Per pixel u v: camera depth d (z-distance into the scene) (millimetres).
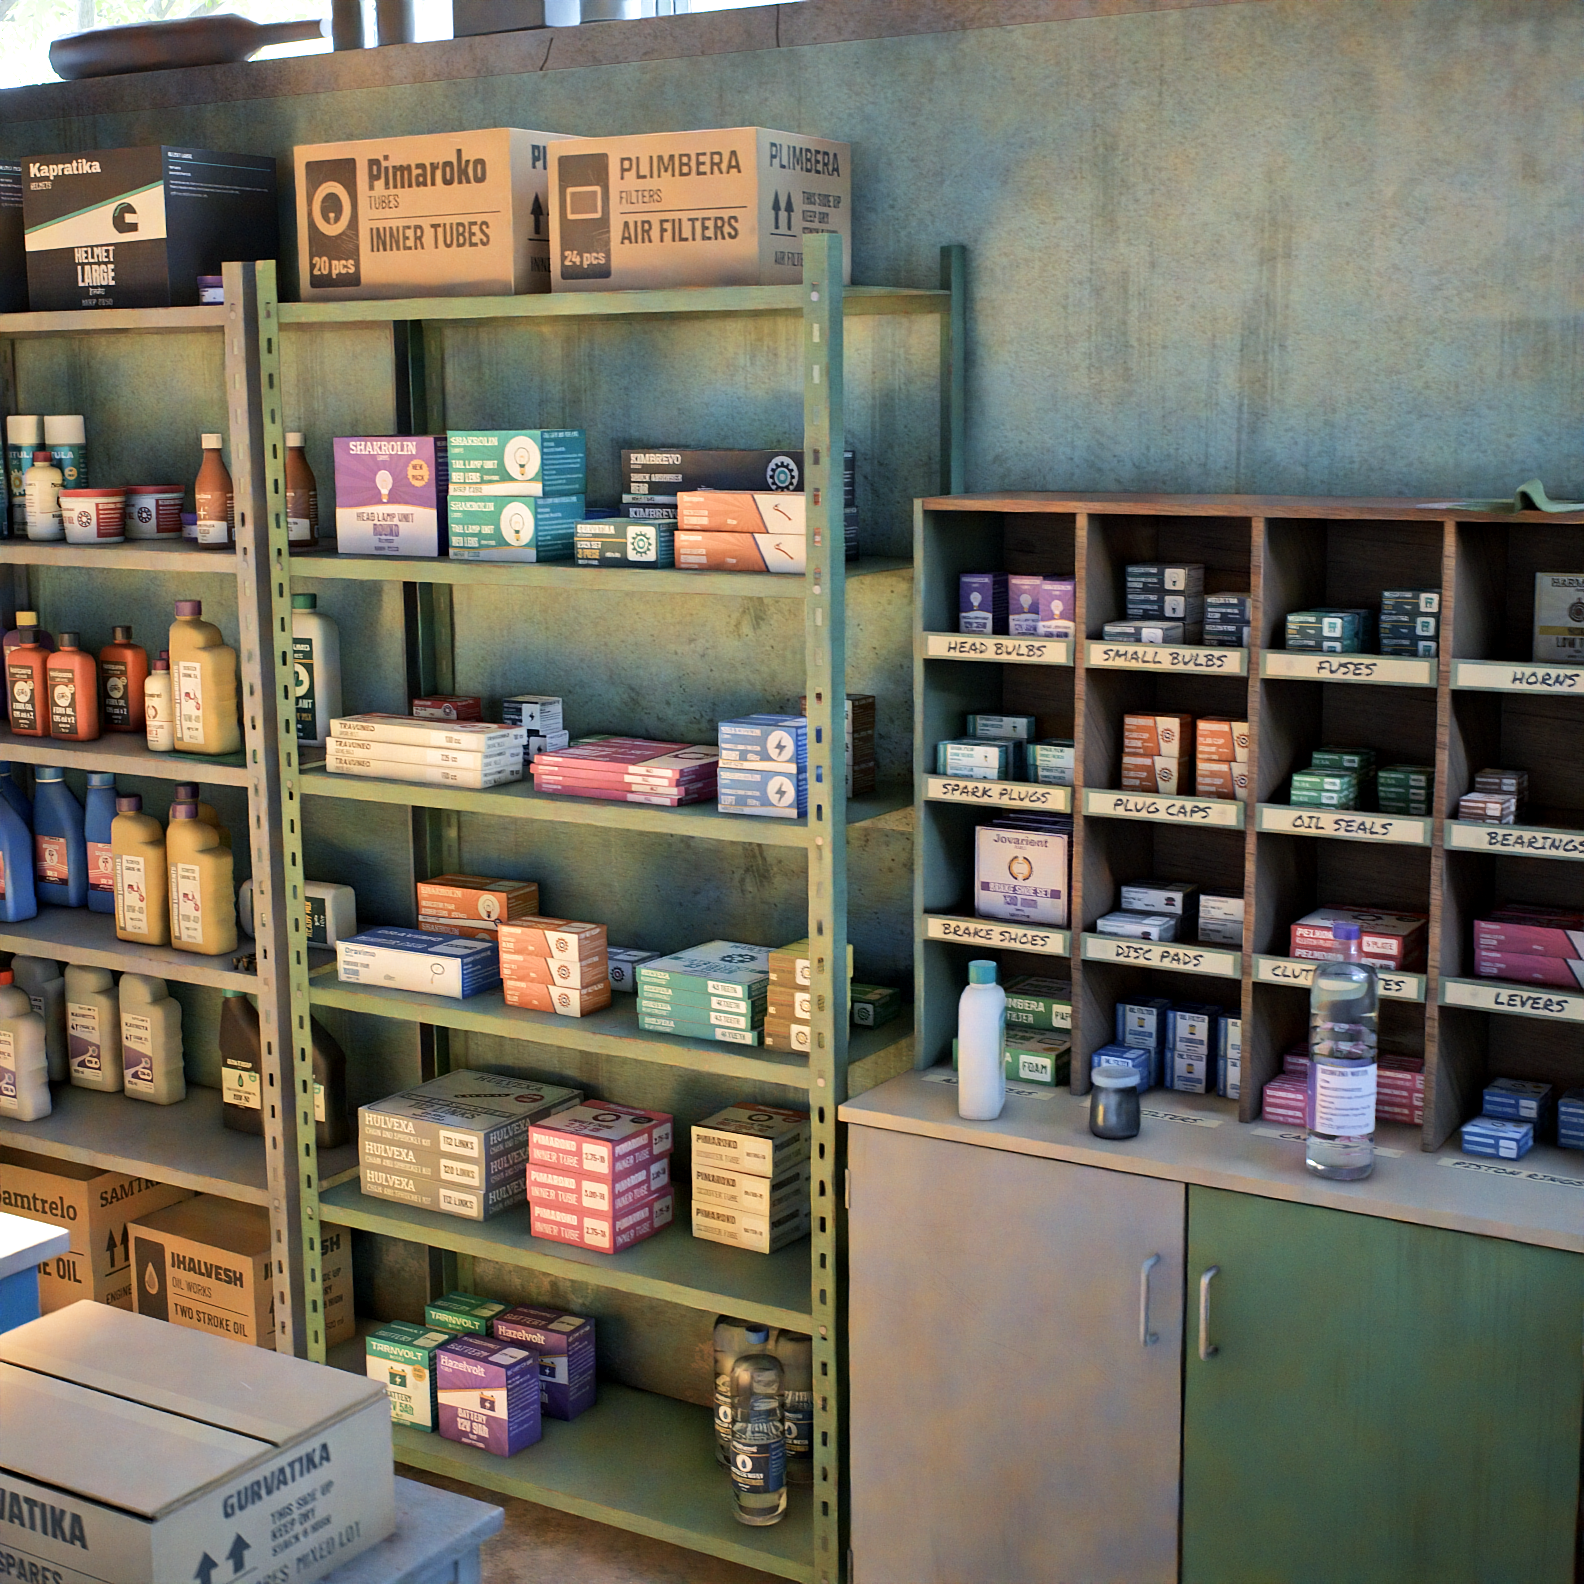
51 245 3673
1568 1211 2584
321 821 3969
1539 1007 2683
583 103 3474
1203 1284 2725
